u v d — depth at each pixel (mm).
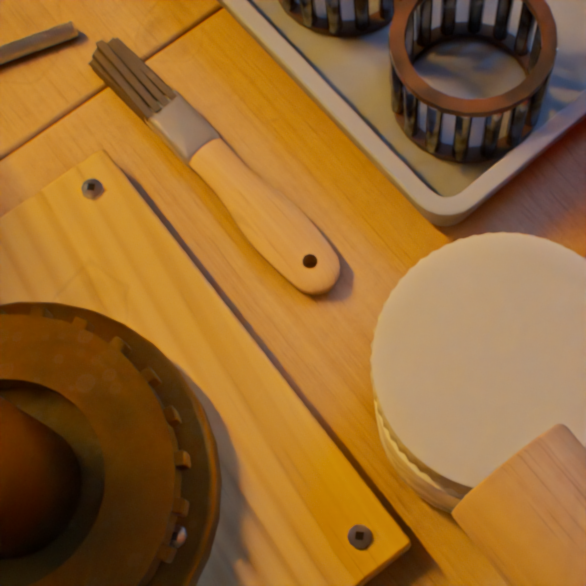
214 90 469
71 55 476
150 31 478
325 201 454
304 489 407
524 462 141
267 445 412
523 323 354
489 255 360
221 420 415
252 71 471
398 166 424
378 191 454
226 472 410
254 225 440
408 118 437
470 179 450
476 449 343
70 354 390
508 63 463
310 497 406
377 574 413
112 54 460
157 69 472
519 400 347
